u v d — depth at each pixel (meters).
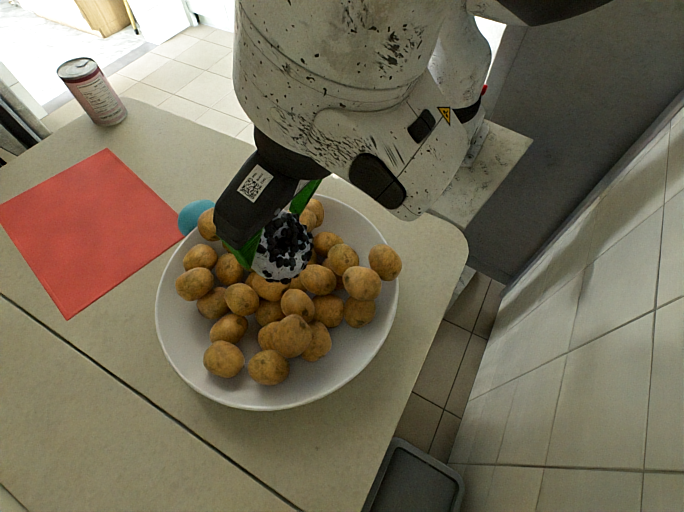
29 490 0.388
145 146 0.699
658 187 0.551
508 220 1.077
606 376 0.459
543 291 0.869
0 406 0.436
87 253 0.558
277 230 0.338
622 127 0.716
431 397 1.119
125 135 0.719
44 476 0.395
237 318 0.435
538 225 1.023
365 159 0.150
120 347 0.474
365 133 0.142
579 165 0.824
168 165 0.668
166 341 0.417
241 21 0.129
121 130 0.728
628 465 0.356
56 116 1.962
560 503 0.434
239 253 0.241
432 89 0.172
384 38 0.115
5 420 0.427
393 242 0.560
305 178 0.206
